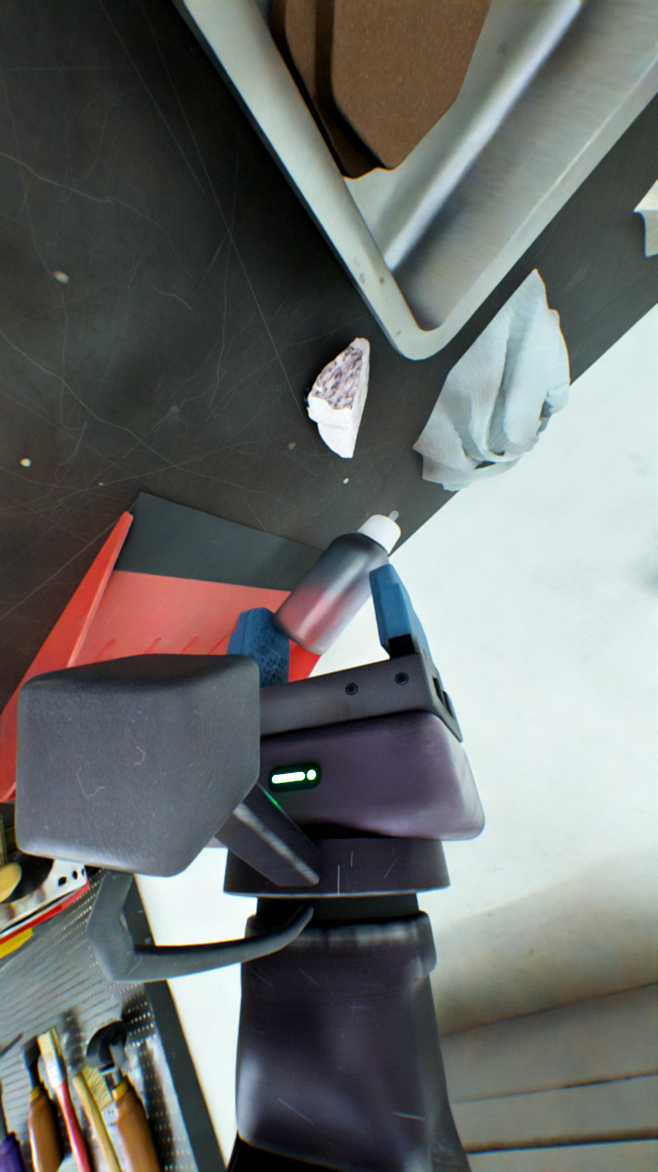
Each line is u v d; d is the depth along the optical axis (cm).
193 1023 47.3
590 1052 22.4
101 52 7.1
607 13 9.6
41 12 6.5
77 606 17.2
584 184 15.1
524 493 30.6
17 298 9.1
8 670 19.2
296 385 15.2
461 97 10.4
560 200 10.8
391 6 7.4
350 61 7.7
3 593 15.4
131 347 11.1
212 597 23.4
